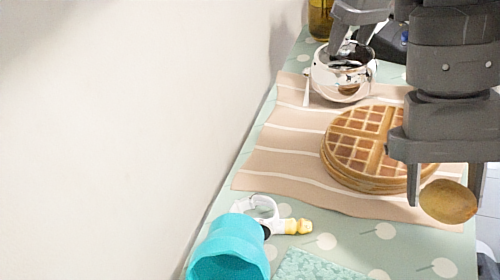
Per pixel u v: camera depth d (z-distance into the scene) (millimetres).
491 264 1315
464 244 581
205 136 725
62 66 412
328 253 589
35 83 386
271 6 960
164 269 655
